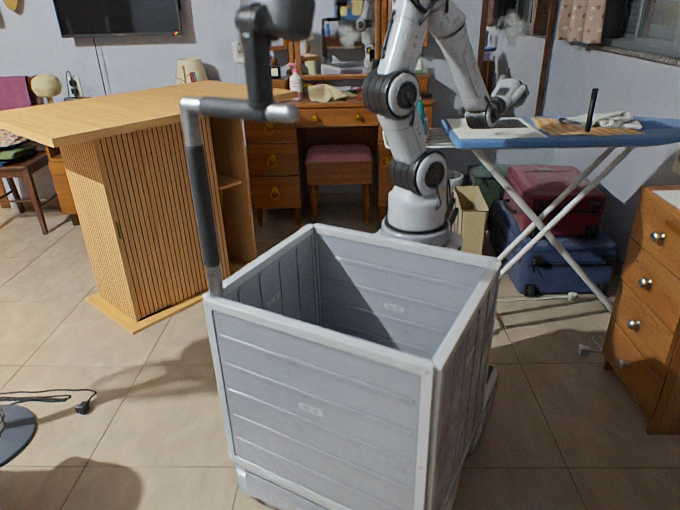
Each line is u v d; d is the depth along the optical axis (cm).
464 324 102.9
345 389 104.2
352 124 289.9
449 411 106.3
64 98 312.8
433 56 314.7
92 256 235.1
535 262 229.9
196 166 101.2
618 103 256.1
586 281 202.5
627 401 177.2
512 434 165.3
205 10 306.6
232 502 145.6
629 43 250.0
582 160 297.7
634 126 169.7
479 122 148.4
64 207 323.8
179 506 144.9
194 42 314.7
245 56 84.6
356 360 99.3
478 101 143.5
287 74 321.6
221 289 114.9
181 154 220.5
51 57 320.8
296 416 115.2
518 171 261.9
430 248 134.4
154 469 156.7
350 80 322.2
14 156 301.8
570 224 233.1
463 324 102.9
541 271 235.3
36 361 206.3
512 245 201.6
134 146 205.1
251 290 129.0
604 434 164.3
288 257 141.5
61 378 196.4
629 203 246.9
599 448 159.3
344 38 303.6
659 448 158.7
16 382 195.0
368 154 307.0
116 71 323.6
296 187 307.5
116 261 217.5
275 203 312.4
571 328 216.7
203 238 108.2
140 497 147.9
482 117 147.0
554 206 193.7
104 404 182.9
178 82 307.1
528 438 163.6
